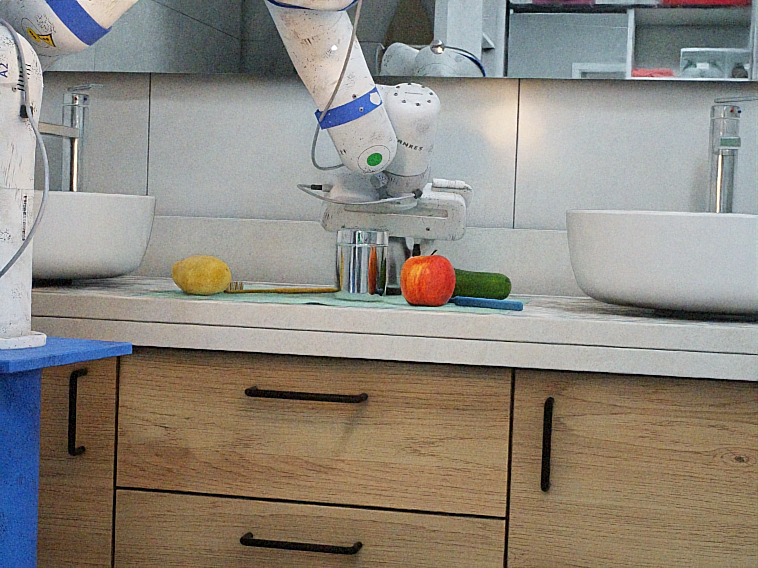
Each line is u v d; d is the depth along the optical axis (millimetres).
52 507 1739
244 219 2163
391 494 1648
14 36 1291
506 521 1633
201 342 1664
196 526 1700
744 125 2005
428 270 1671
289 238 2131
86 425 1725
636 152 2038
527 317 1583
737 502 1565
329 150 2134
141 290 1835
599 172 2051
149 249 2179
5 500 1308
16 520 1318
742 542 1566
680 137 2024
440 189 1836
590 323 1567
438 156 2099
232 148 2166
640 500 1588
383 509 1659
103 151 2211
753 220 1578
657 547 1586
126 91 2198
